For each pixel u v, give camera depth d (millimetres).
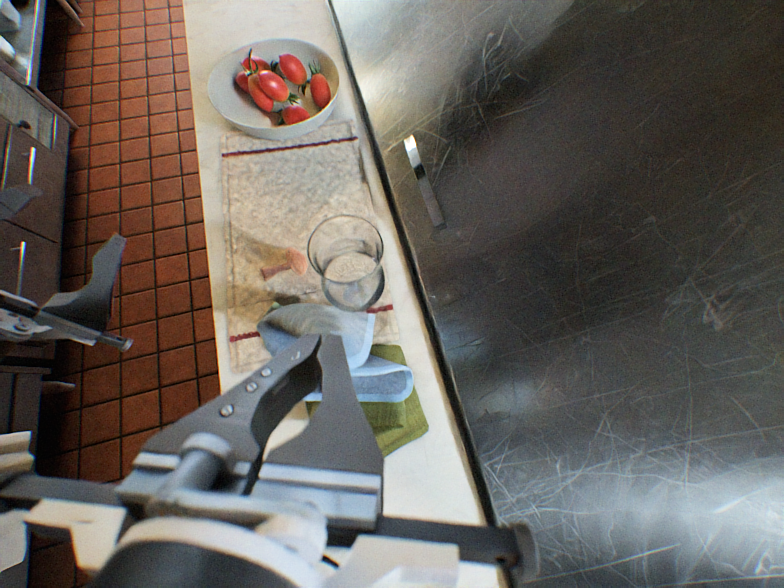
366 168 419
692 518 227
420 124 386
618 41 301
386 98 417
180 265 1334
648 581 232
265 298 351
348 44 466
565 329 282
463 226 340
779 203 233
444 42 390
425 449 312
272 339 323
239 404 117
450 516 295
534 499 271
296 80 413
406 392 299
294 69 400
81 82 1636
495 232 324
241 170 404
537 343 290
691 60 272
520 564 81
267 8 513
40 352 1053
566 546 256
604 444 256
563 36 325
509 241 316
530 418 283
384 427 302
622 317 265
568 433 268
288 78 411
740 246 239
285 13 511
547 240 300
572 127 307
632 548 239
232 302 348
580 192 294
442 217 329
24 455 830
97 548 80
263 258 366
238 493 89
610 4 310
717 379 233
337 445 101
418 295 378
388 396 300
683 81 272
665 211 263
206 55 473
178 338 1236
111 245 231
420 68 400
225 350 335
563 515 261
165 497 75
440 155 367
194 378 1192
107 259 234
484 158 342
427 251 355
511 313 304
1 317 217
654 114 278
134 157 1500
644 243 266
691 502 228
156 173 1477
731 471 222
